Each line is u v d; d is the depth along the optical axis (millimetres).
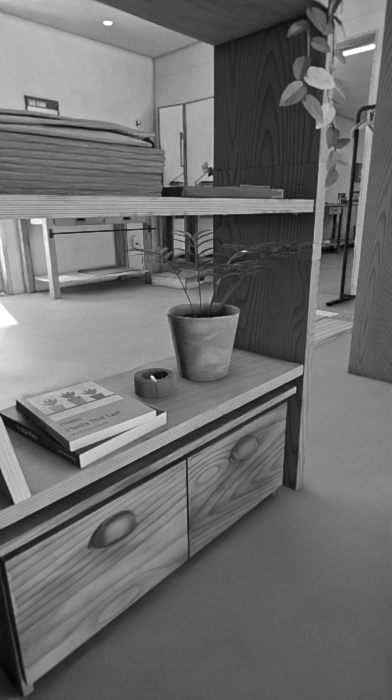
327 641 830
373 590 939
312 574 982
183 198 726
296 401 1196
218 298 1302
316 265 1086
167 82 4954
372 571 988
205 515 985
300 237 1072
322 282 4876
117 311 3596
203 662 794
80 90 4476
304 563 1013
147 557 867
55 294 4098
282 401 1156
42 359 2446
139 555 849
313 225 1042
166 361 1190
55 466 705
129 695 742
